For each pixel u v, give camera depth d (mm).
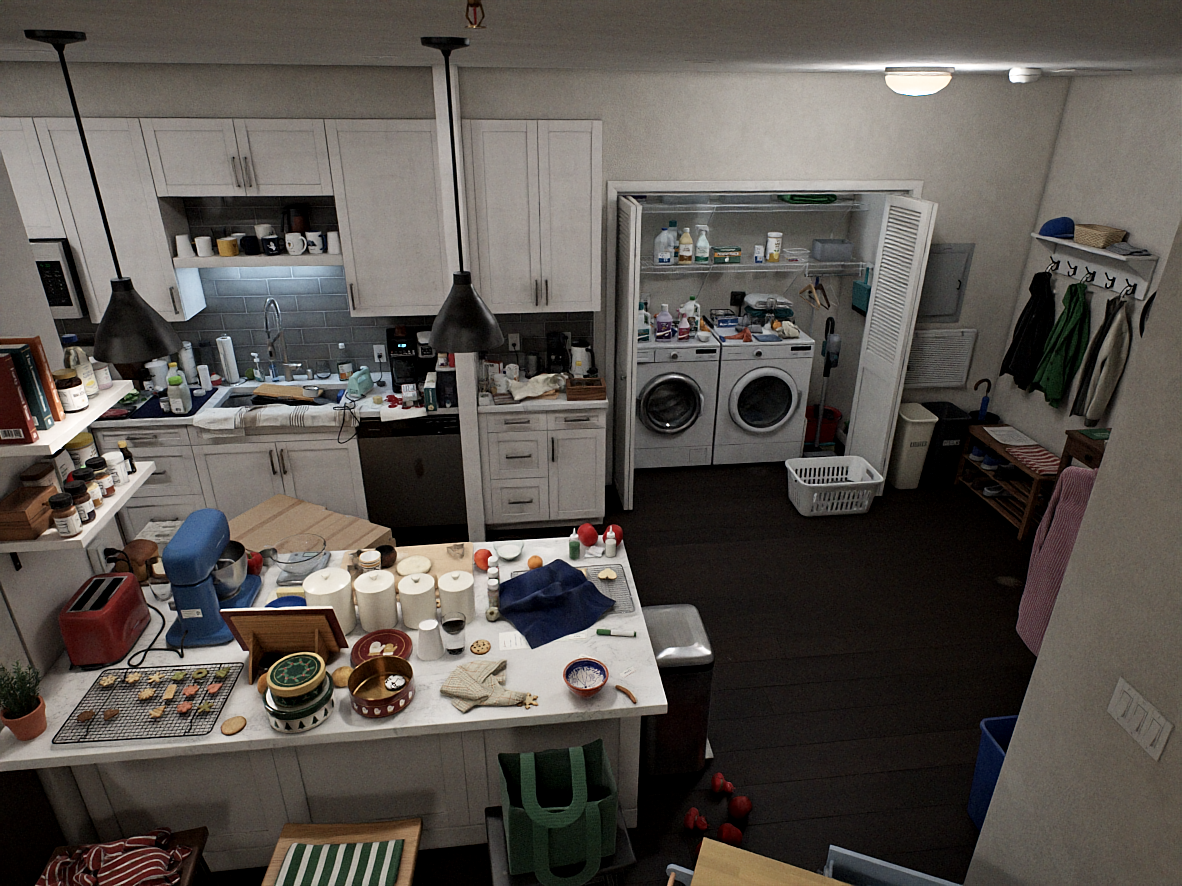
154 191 3967
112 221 4008
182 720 2178
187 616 2421
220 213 4354
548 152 4125
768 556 4612
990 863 2429
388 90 3923
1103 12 1160
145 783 2526
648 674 2367
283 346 4634
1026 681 3644
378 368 4859
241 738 2120
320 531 3895
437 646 2415
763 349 5346
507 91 3994
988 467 5126
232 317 4610
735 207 5388
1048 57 2485
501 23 1439
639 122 4431
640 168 4542
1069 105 4658
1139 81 4141
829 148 4629
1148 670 1780
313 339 4728
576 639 2515
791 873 2001
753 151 4581
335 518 4013
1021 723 2246
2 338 2040
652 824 2914
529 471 4604
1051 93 4653
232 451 4315
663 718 2937
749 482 5489
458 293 2090
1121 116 4272
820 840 2857
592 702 2256
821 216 5794
